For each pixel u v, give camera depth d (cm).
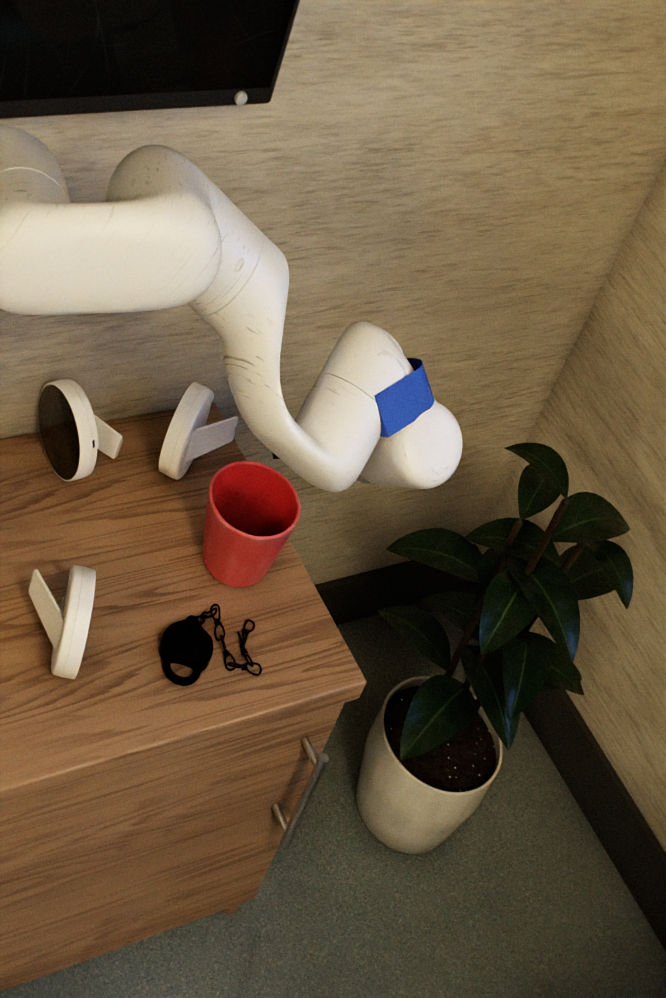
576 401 226.0
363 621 248.2
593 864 231.5
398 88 169.2
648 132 197.5
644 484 216.3
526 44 174.4
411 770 212.1
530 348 219.5
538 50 176.1
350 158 173.3
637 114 193.7
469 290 202.3
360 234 183.4
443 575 252.1
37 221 113.2
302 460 134.4
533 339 218.3
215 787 173.3
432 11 163.5
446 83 172.4
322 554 230.9
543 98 182.5
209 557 171.8
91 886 175.4
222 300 126.8
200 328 181.0
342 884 215.7
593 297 218.4
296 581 177.0
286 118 164.0
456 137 179.7
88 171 155.4
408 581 247.6
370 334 137.1
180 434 173.9
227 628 169.4
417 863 221.8
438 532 197.6
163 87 143.6
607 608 227.0
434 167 181.5
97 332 172.7
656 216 206.4
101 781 159.2
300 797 177.7
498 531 194.7
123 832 169.8
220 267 125.1
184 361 183.7
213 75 145.6
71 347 172.3
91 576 154.7
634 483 218.0
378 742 213.8
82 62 136.9
